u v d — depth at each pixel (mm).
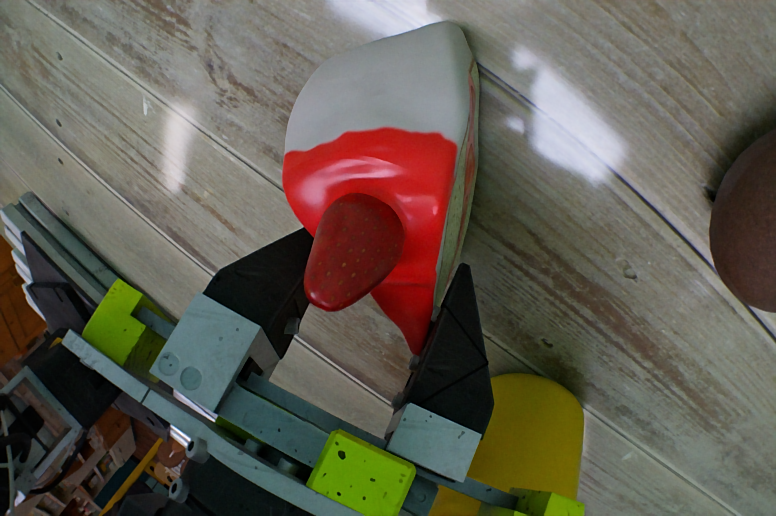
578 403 218
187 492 93
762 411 182
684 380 193
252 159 221
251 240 257
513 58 147
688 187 145
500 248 195
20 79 267
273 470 92
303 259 145
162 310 358
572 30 133
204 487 93
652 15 118
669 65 125
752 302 111
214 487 92
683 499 245
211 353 112
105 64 222
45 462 287
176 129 230
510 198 179
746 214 103
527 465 180
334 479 94
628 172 152
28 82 264
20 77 265
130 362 121
